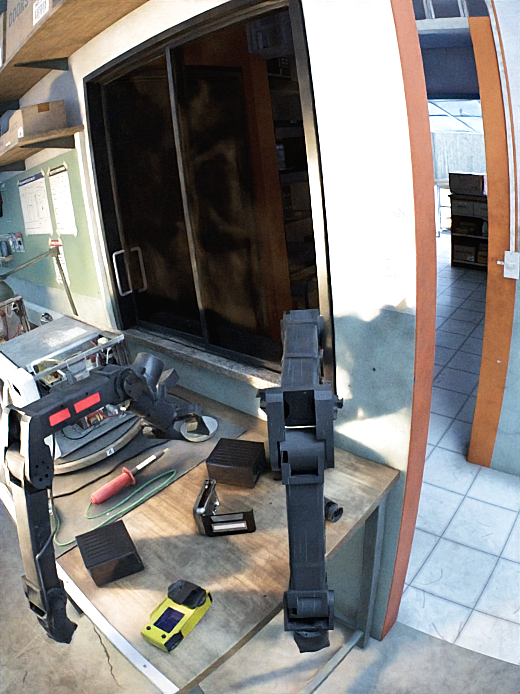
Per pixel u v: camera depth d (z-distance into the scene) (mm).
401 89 707
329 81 794
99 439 1222
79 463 1134
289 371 634
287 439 595
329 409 573
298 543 604
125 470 1088
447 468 2285
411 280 861
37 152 1760
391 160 787
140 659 627
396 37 661
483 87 1522
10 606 1587
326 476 1074
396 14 646
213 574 826
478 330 3827
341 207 900
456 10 3830
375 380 1013
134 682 1293
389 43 676
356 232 902
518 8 1211
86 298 1873
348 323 1006
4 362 1134
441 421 2690
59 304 2135
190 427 918
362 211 873
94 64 1266
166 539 924
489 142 1623
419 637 1384
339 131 832
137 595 776
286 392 586
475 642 1287
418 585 1628
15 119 1307
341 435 1149
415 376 940
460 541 1800
